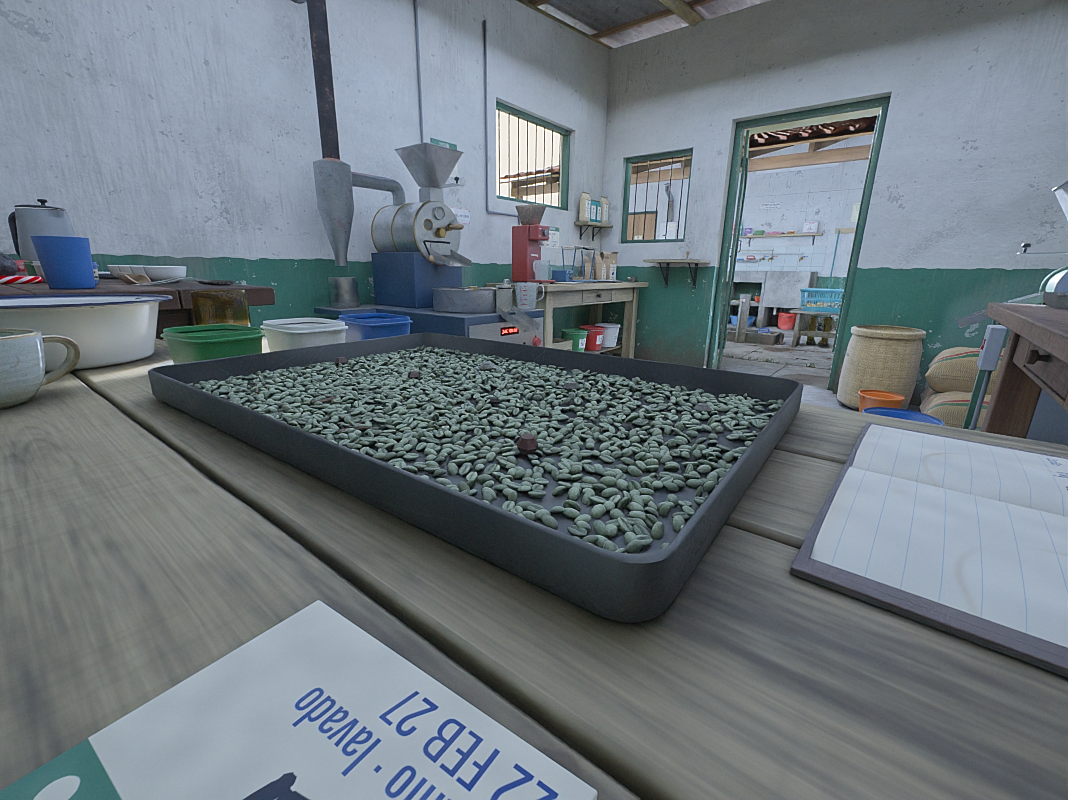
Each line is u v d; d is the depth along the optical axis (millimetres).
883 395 2909
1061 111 2648
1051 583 182
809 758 127
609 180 4403
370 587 197
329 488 278
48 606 179
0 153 1578
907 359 2958
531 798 113
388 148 2672
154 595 186
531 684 148
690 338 4237
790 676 153
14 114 1586
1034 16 2637
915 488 256
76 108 1695
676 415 395
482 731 130
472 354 673
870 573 197
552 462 297
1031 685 150
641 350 4562
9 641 162
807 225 7496
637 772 125
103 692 144
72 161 1712
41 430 367
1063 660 155
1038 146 2727
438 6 2756
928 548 205
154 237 1933
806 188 7527
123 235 1857
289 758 122
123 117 1796
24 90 1593
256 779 117
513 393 473
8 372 406
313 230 2429
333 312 2321
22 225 1461
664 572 167
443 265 2506
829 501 261
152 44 1822
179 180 1963
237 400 423
